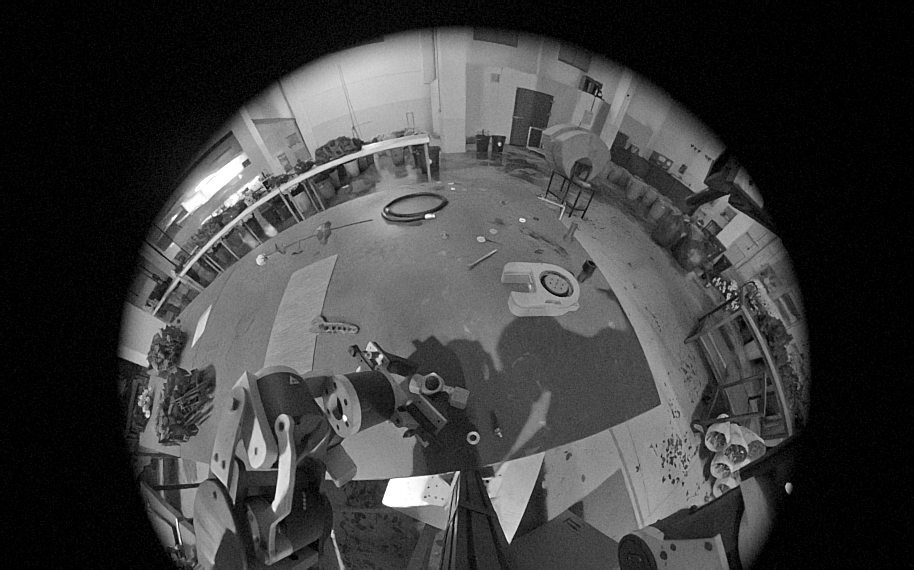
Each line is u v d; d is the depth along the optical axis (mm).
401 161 2765
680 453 896
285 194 1673
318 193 2539
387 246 425
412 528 841
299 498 91
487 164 2580
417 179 2232
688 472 835
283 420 73
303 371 312
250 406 66
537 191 2073
